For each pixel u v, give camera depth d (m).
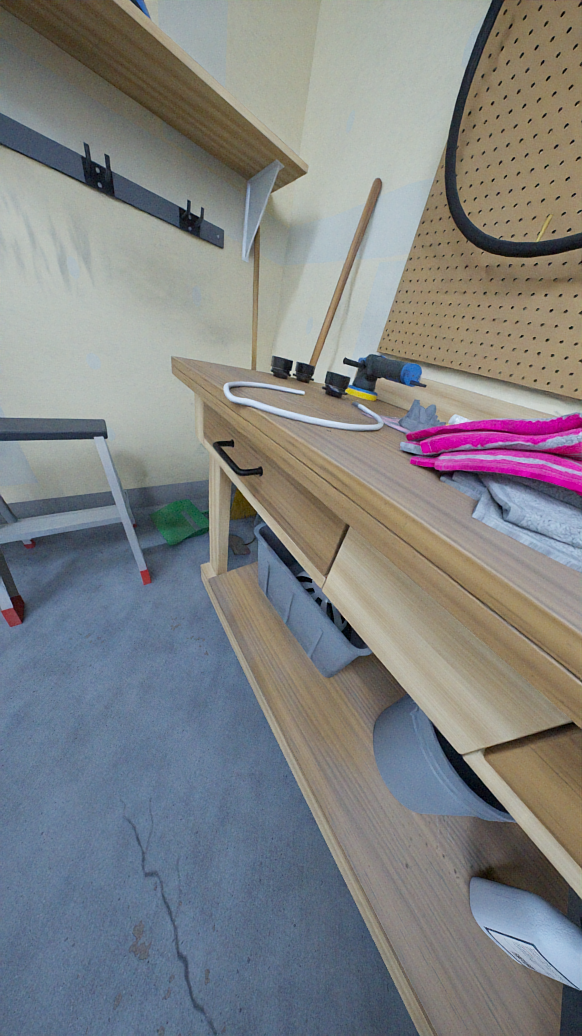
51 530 0.717
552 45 0.365
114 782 0.520
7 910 0.369
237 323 1.079
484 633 0.116
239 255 0.934
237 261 0.942
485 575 0.111
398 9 0.527
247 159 0.714
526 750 0.141
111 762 0.544
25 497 0.970
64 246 0.673
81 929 0.373
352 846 0.413
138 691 0.671
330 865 0.495
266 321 1.147
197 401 0.536
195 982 0.360
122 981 0.347
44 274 0.681
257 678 0.614
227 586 0.826
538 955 0.296
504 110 0.426
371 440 0.264
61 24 0.450
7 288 0.655
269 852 0.492
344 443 0.226
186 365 0.429
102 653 0.724
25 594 0.802
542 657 0.098
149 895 0.416
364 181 0.689
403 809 0.468
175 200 0.747
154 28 0.435
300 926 0.426
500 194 0.459
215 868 0.459
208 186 0.770
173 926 0.397
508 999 0.317
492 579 0.109
